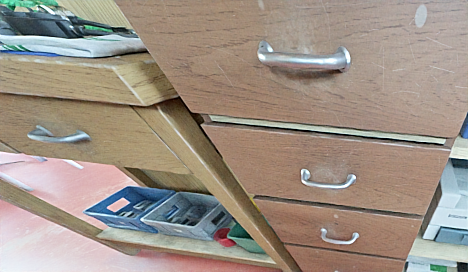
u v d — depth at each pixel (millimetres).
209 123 302
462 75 206
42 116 348
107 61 248
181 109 337
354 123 264
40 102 325
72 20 427
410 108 239
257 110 268
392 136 285
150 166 418
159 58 232
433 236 590
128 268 965
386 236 485
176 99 328
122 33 421
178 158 388
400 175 324
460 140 310
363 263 640
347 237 516
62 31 361
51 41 245
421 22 178
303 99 248
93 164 1574
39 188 1345
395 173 323
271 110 265
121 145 379
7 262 959
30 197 696
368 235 493
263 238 628
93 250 1027
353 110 250
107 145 384
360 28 187
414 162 300
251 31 200
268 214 478
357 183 353
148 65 268
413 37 187
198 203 978
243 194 509
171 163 401
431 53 195
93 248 1035
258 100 256
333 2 176
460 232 539
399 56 200
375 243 521
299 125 291
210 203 963
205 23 200
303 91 240
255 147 319
